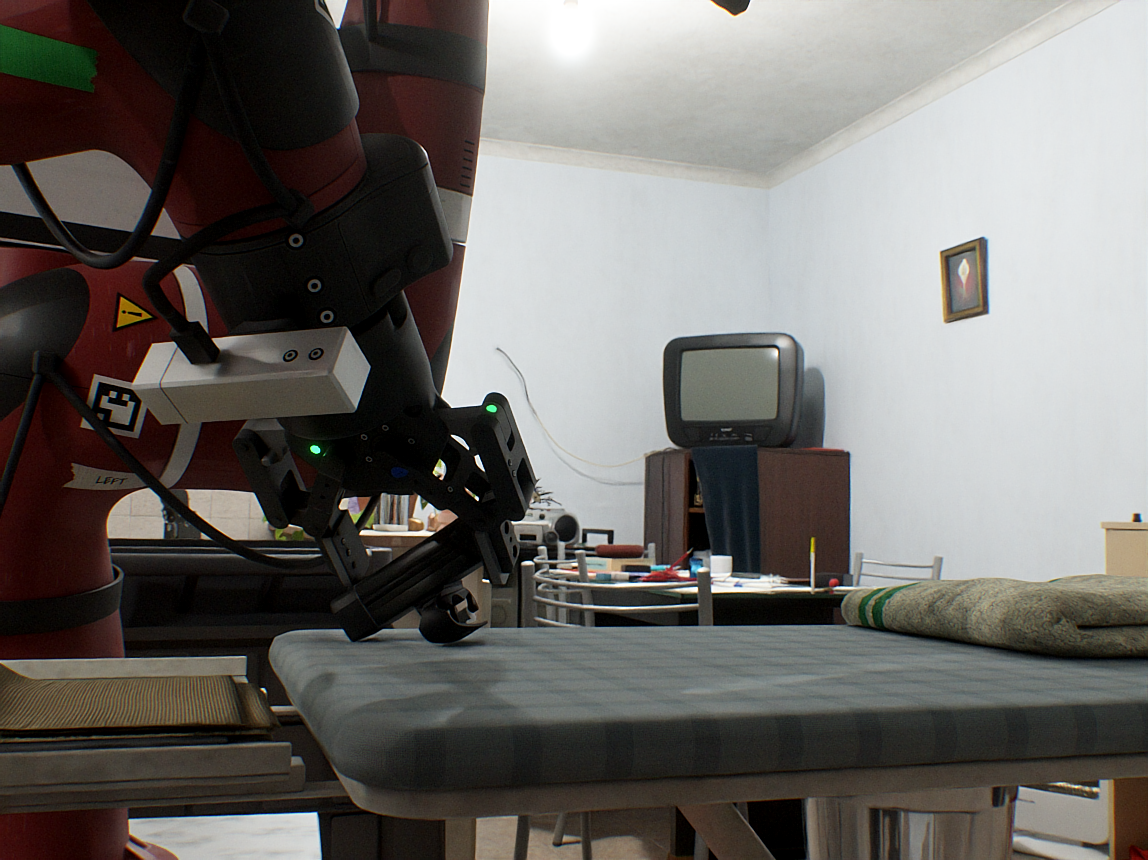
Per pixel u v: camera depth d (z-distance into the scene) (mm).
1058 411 3808
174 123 424
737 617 3266
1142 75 3534
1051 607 610
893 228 4740
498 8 3911
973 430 4209
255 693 541
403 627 2631
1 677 523
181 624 1780
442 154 741
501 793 393
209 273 481
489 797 391
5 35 422
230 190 448
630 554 4033
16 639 671
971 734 439
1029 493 3920
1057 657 616
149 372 471
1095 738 457
